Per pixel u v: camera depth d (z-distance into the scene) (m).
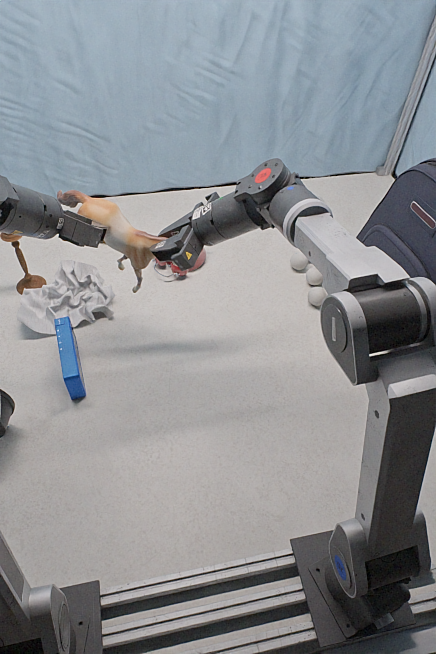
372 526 0.483
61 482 0.731
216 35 0.945
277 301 0.978
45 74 0.933
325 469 0.758
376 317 0.406
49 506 0.708
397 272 0.430
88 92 0.980
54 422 0.792
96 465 0.749
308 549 0.659
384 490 0.451
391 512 0.472
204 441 0.781
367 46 1.023
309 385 0.855
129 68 0.957
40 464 0.747
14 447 0.763
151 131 1.070
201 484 0.736
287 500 0.726
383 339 0.412
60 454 0.758
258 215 0.641
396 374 0.409
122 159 1.111
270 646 0.592
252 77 1.024
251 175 0.612
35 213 0.566
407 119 1.156
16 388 0.830
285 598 0.626
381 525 0.480
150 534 0.688
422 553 0.517
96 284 0.950
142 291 0.981
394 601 0.546
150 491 0.727
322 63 1.033
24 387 0.831
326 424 0.808
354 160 1.246
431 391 0.403
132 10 0.882
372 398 0.428
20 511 0.702
